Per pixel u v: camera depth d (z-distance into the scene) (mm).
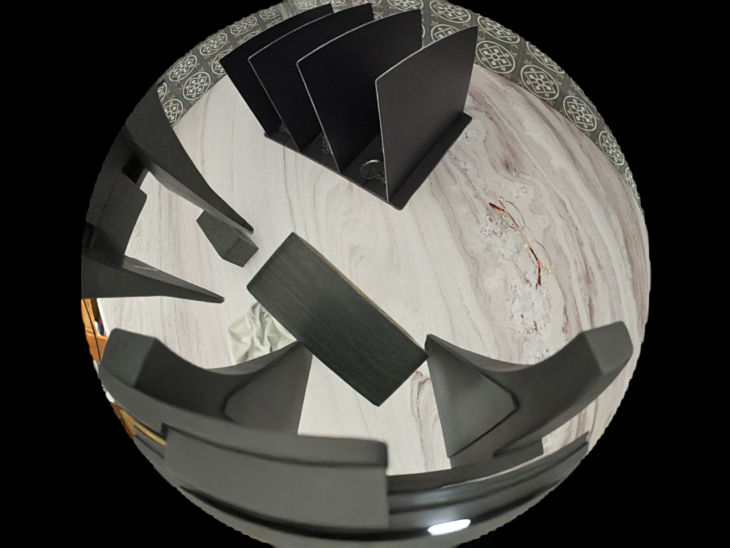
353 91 263
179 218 414
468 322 316
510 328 306
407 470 283
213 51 397
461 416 85
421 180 355
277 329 322
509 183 346
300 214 376
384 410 306
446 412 103
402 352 125
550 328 297
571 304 298
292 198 384
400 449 292
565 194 330
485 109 380
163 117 63
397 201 352
